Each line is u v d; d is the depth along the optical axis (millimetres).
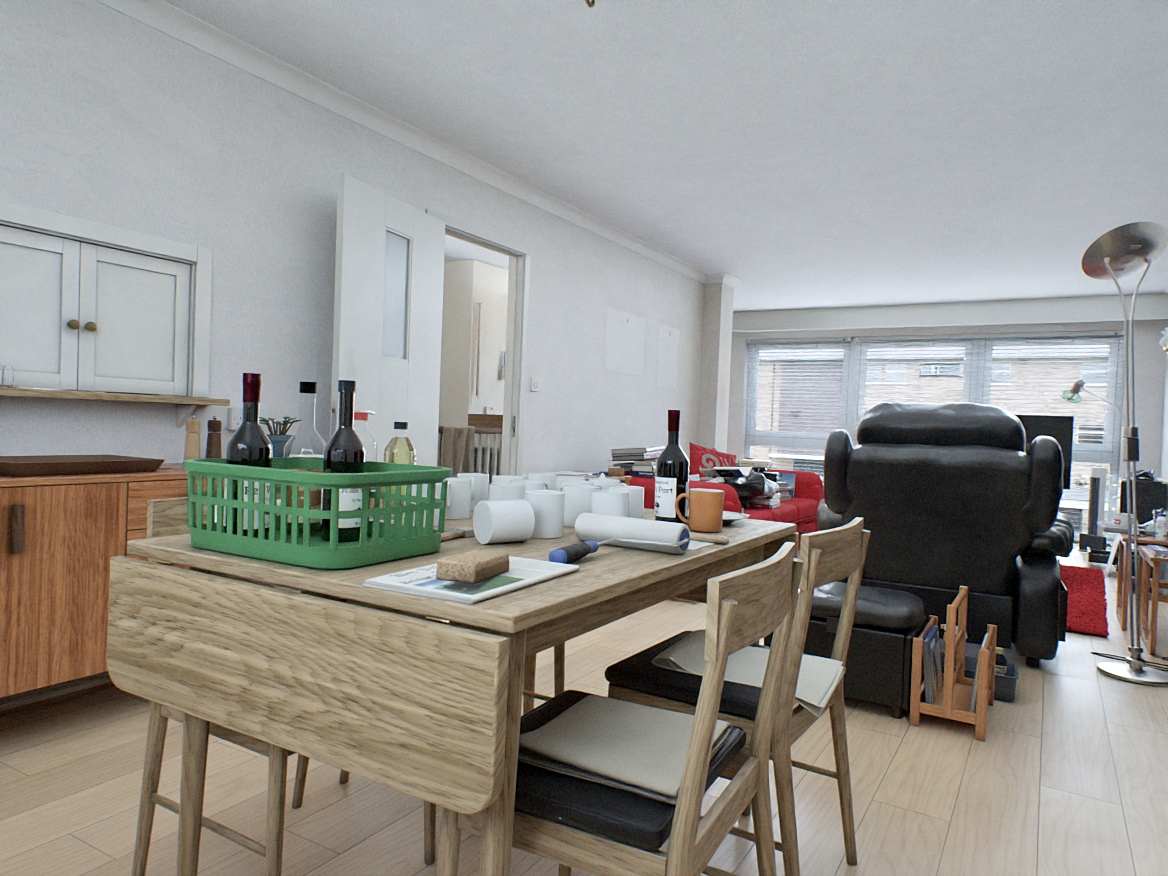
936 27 2706
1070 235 5349
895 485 3468
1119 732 2722
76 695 2653
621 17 2708
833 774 1829
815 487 6535
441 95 3421
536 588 1122
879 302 8294
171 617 1278
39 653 2167
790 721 1502
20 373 2499
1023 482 3237
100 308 2700
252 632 1175
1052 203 4646
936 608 3580
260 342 3212
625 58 3005
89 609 2270
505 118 3646
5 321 2466
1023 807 2132
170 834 1826
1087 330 7738
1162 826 2073
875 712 2790
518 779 1160
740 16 2673
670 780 1117
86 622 2265
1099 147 3753
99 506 2279
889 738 2559
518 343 4759
